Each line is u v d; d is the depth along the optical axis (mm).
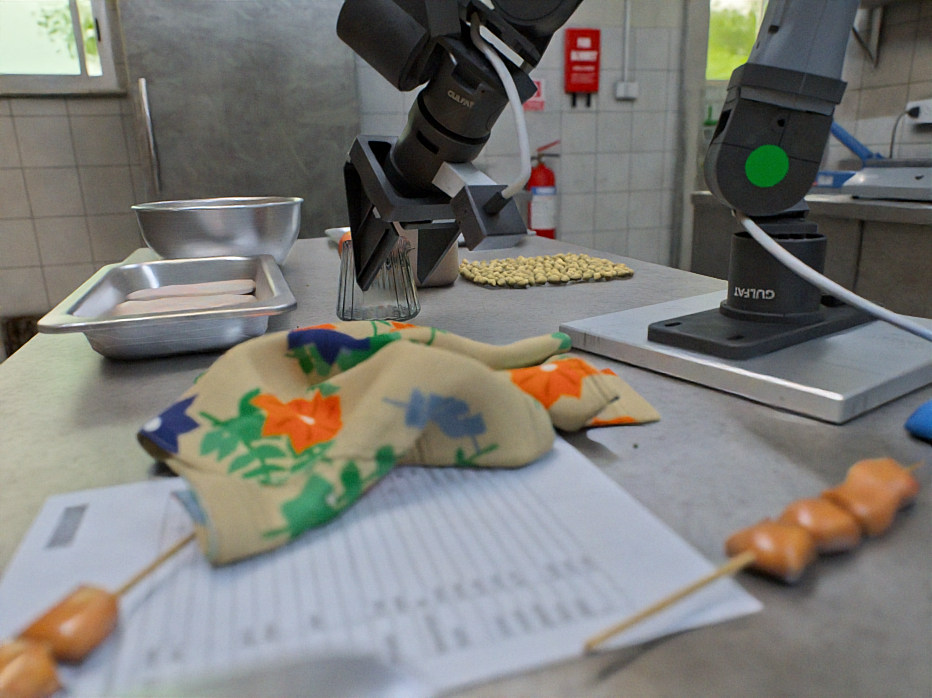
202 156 2258
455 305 680
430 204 522
